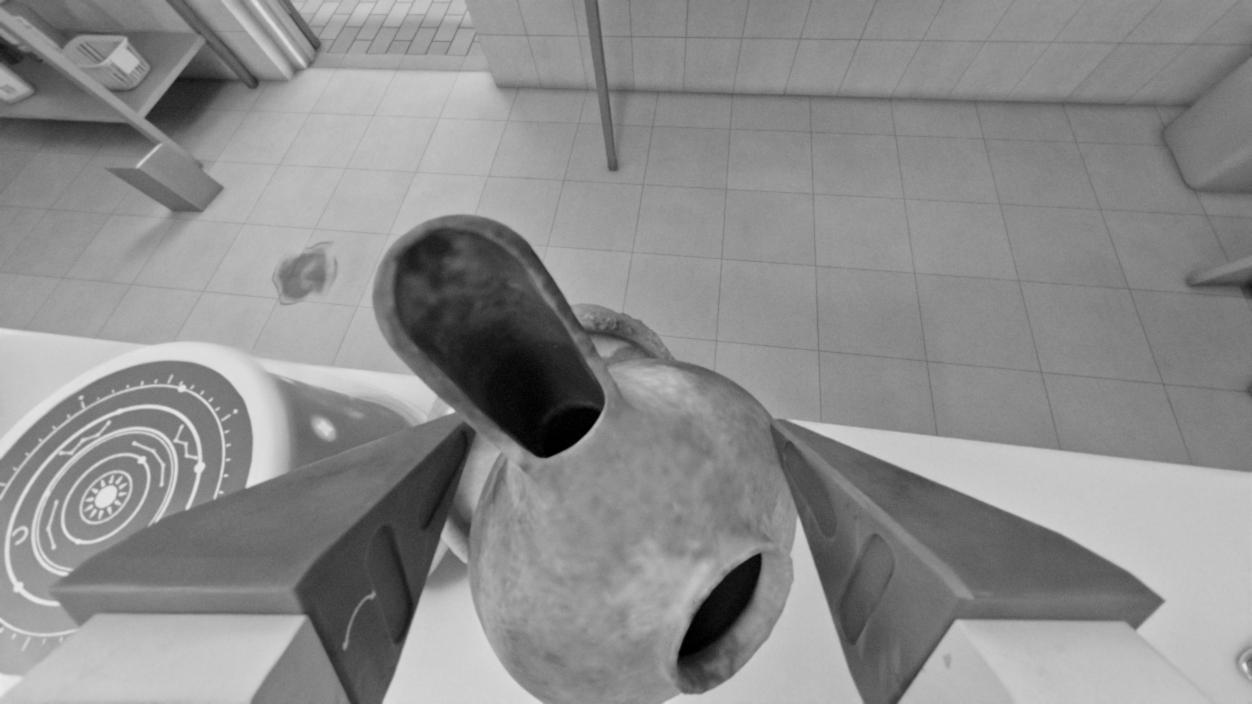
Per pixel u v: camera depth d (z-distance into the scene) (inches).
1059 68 54.11
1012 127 56.91
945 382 44.18
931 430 42.41
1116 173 52.86
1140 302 46.09
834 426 10.16
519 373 3.68
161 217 61.47
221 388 5.35
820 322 47.81
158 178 55.79
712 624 5.38
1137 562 8.63
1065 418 41.96
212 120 69.27
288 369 11.75
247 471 4.90
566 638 3.30
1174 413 41.43
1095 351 44.35
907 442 9.86
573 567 3.21
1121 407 42.00
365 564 2.19
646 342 6.51
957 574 2.00
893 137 57.69
